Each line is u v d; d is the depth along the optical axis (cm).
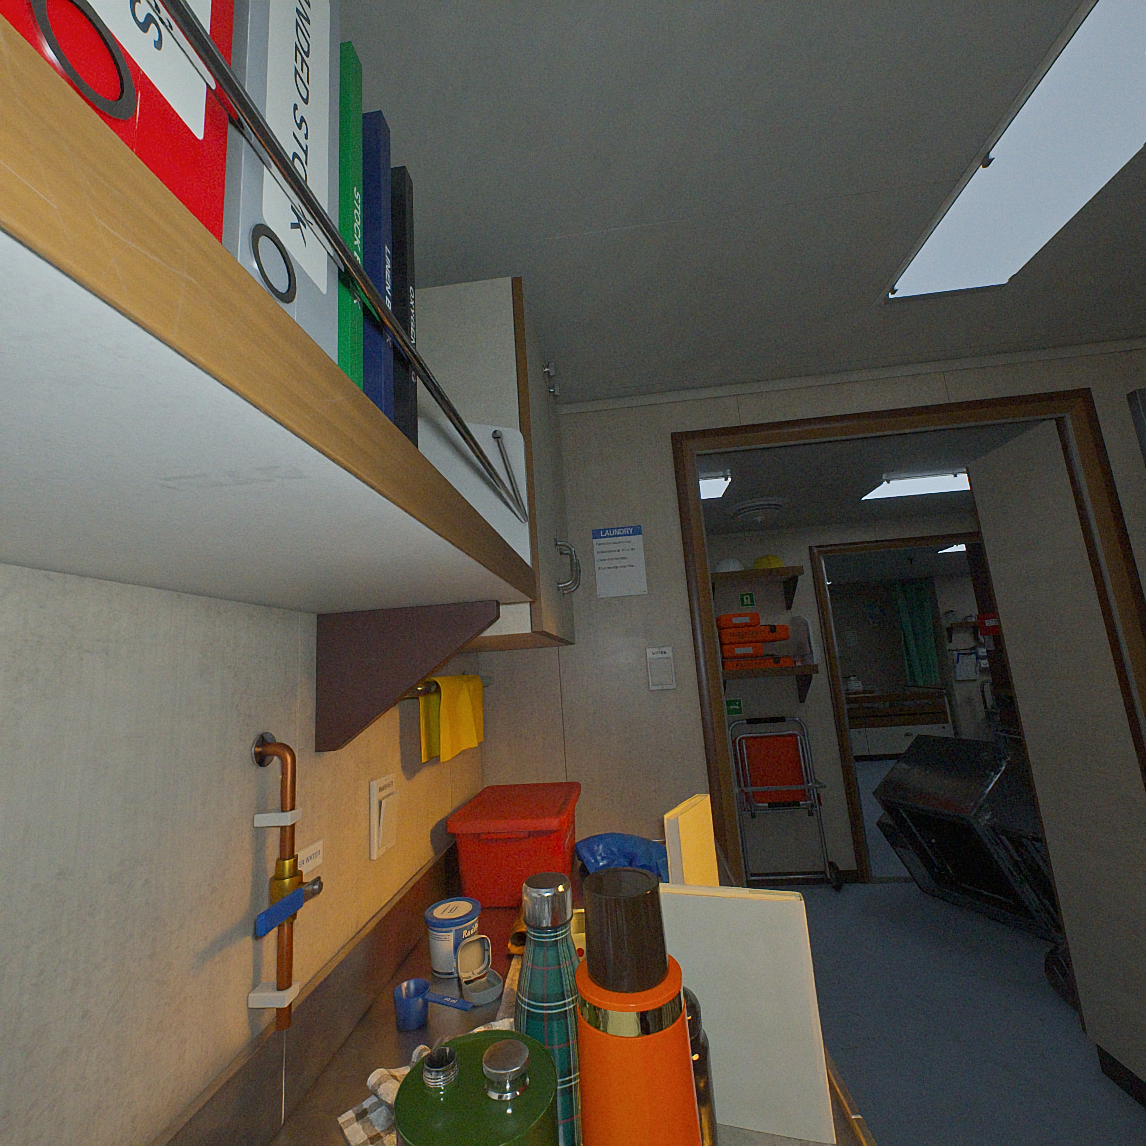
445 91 75.2
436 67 72.2
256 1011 57.0
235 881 55.6
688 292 119.9
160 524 30.8
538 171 88.2
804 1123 50.5
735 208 98.2
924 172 93.5
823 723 330.3
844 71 76.2
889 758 645.1
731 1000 53.9
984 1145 145.8
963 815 237.4
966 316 135.9
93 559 37.5
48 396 17.2
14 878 36.1
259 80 22.1
